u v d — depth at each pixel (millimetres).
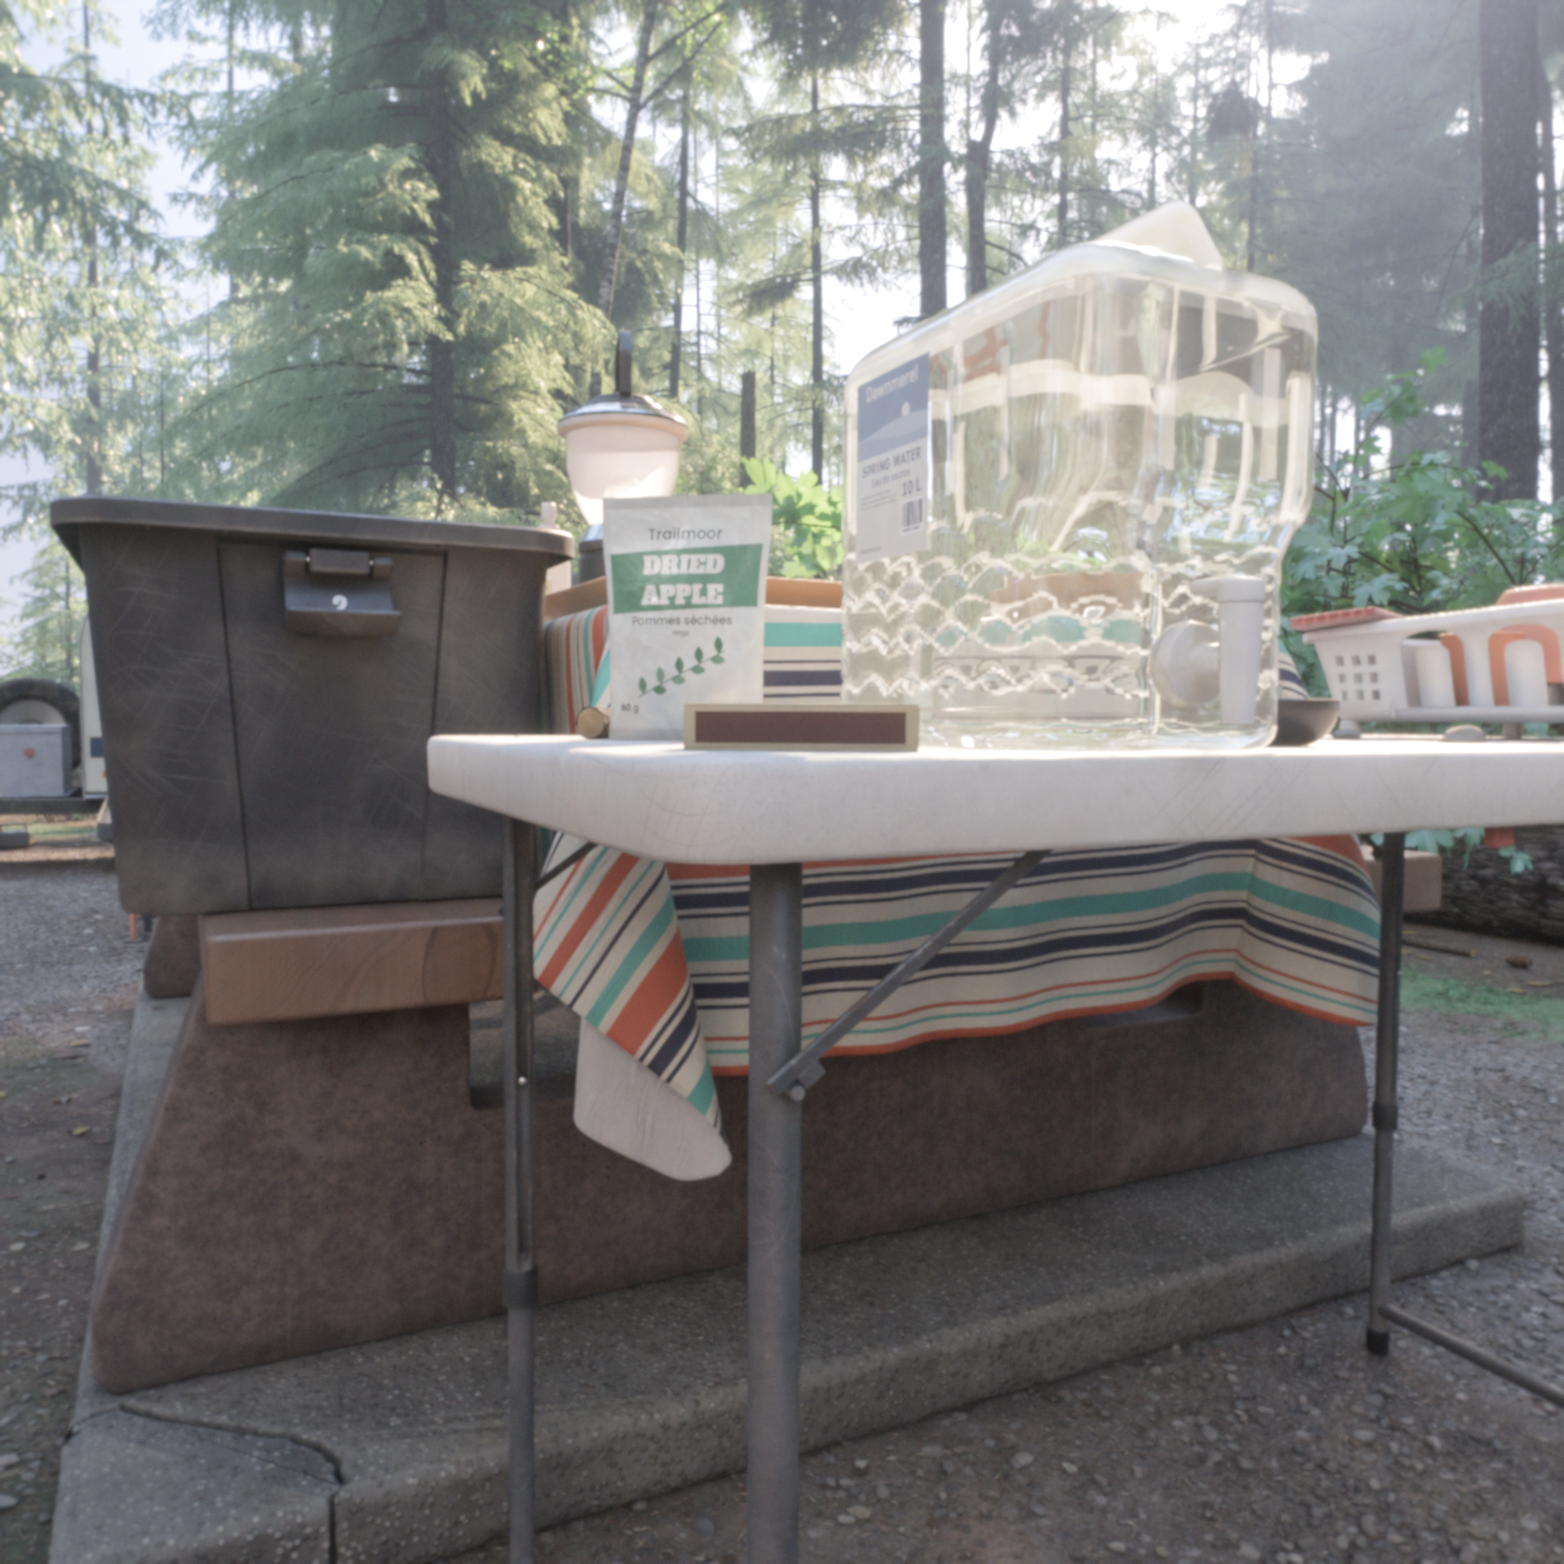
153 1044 2605
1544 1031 3142
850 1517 1212
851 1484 1264
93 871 6225
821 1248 1619
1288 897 1590
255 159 14807
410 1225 1378
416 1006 1177
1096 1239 1652
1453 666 1143
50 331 29621
